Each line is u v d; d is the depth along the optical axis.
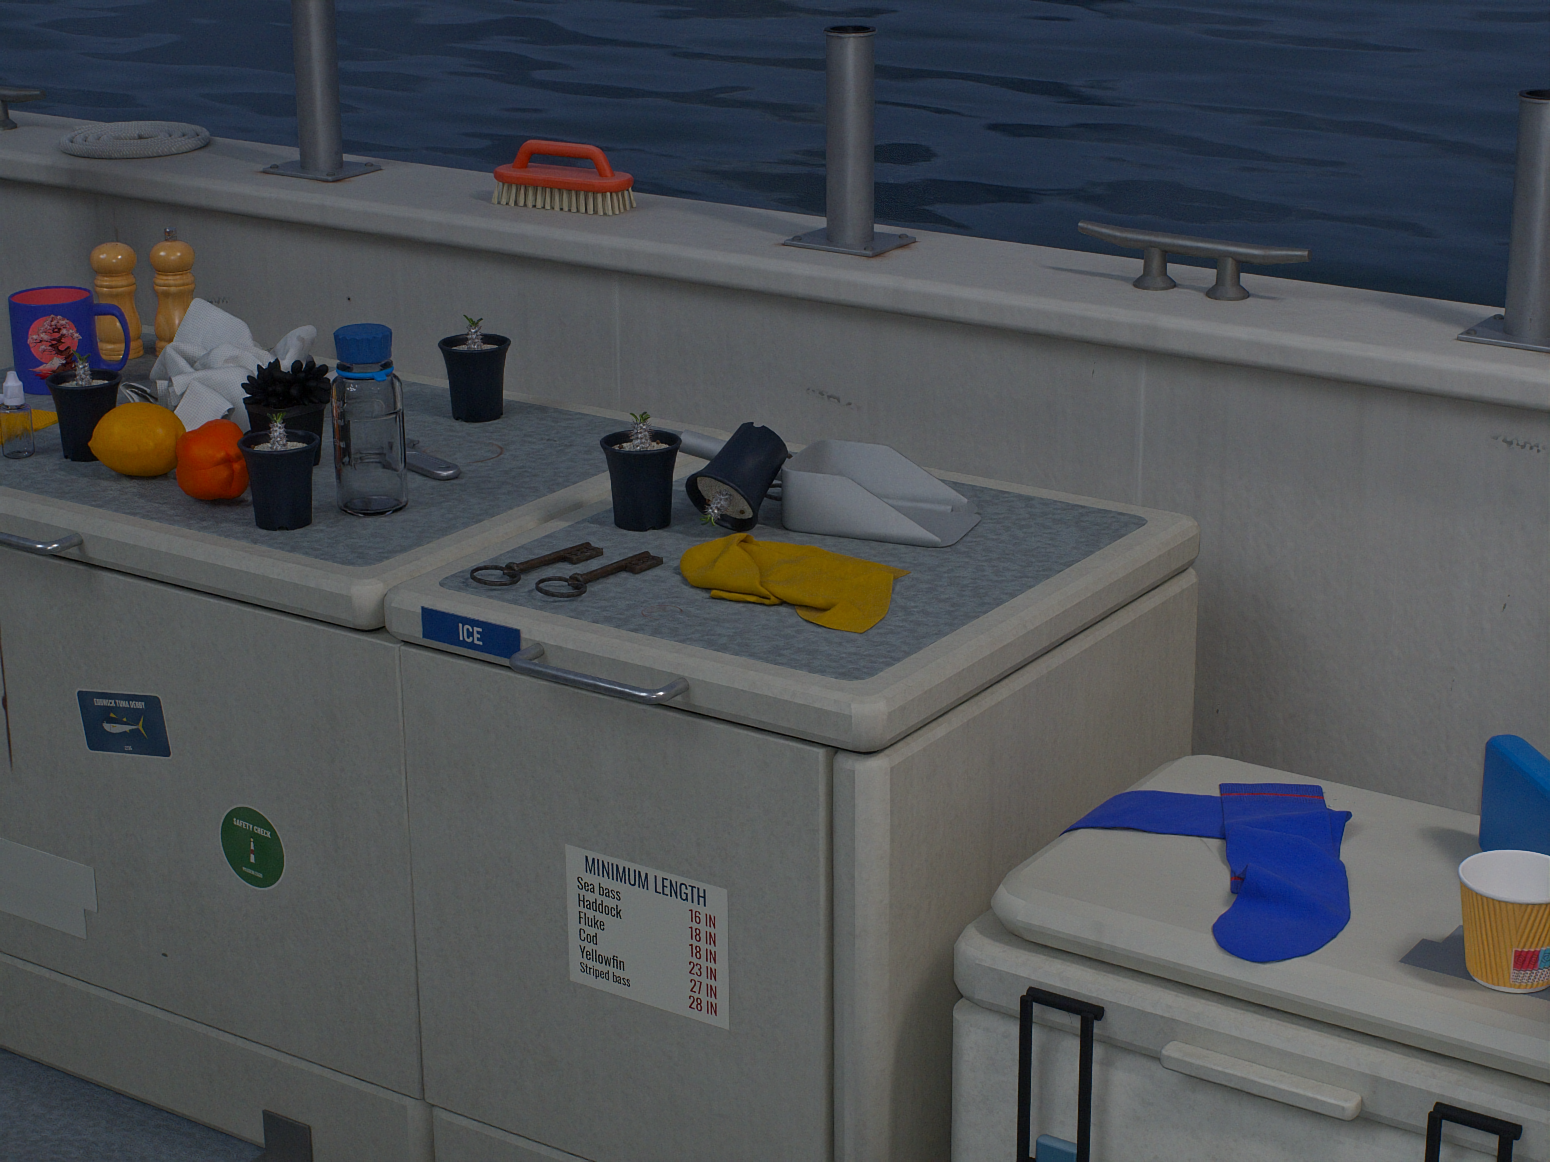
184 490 2.819
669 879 2.492
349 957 2.746
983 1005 2.383
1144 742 2.743
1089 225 2.970
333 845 2.716
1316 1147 2.236
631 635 2.472
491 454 2.972
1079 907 2.341
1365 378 2.731
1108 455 2.944
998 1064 2.387
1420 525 2.773
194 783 2.802
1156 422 2.902
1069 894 2.358
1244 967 2.257
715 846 2.454
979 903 2.524
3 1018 3.076
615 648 2.455
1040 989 2.336
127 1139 2.921
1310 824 2.449
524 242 3.253
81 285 3.719
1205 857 2.422
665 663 2.427
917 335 3.032
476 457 2.962
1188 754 2.831
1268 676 2.910
